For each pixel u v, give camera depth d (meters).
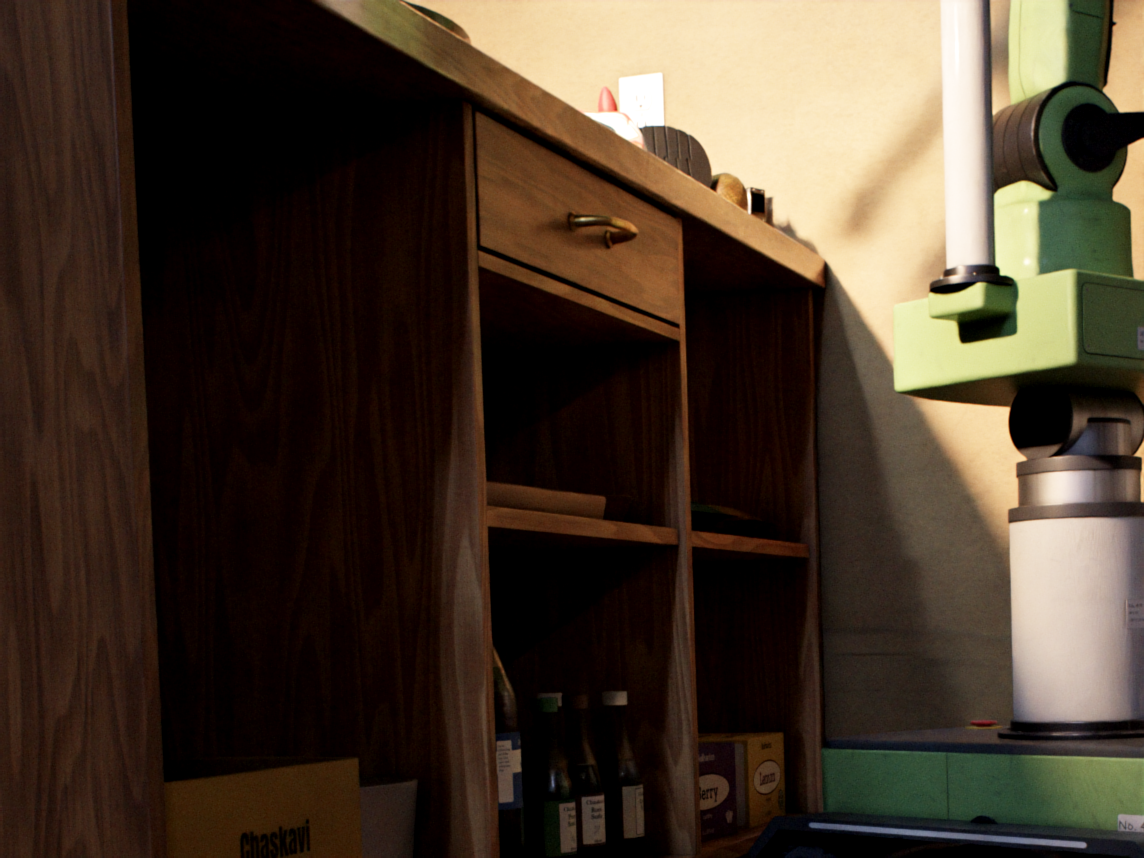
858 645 2.958
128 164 1.373
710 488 2.991
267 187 1.931
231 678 1.982
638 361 2.425
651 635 2.444
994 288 2.089
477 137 1.882
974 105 2.088
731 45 2.958
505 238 1.939
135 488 1.377
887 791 2.333
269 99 1.839
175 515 1.990
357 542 1.926
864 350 2.925
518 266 1.971
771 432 2.954
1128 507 2.230
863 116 2.901
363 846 1.809
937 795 2.274
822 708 2.970
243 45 1.673
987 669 2.898
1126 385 2.239
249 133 1.934
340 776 1.725
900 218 2.894
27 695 1.416
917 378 2.219
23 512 1.406
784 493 2.954
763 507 2.966
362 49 1.694
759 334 2.950
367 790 1.804
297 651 1.956
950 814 2.261
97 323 1.376
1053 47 2.244
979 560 2.891
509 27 3.071
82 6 1.363
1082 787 2.116
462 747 1.905
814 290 2.943
